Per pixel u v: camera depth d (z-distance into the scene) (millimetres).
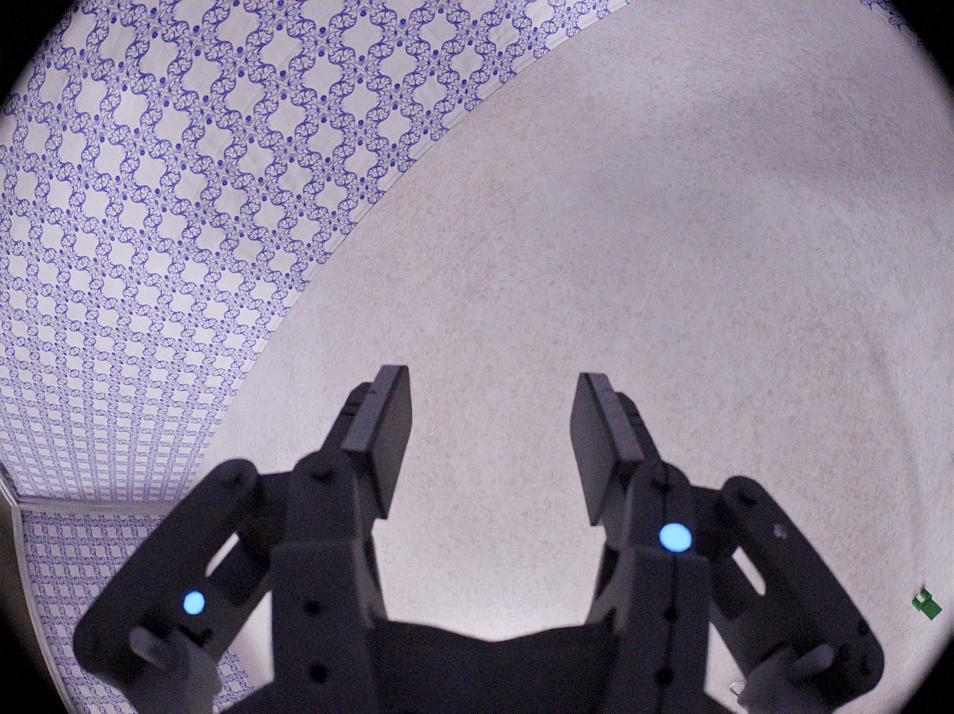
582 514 261
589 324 277
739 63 209
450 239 355
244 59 190
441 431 334
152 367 403
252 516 55
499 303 319
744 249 218
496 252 327
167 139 203
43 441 291
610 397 87
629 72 273
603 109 285
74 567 354
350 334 414
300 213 378
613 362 264
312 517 52
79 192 160
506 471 297
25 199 100
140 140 181
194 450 633
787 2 153
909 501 113
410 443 350
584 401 94
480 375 320
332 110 290
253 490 56
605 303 272
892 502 125
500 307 318
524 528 282
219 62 177
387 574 350
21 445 241
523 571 277
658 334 249
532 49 316
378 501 76
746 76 207
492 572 291
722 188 228
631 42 272
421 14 234
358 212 425
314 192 365
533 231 310
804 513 172
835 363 174
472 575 300
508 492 294
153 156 205
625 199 270
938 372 109
